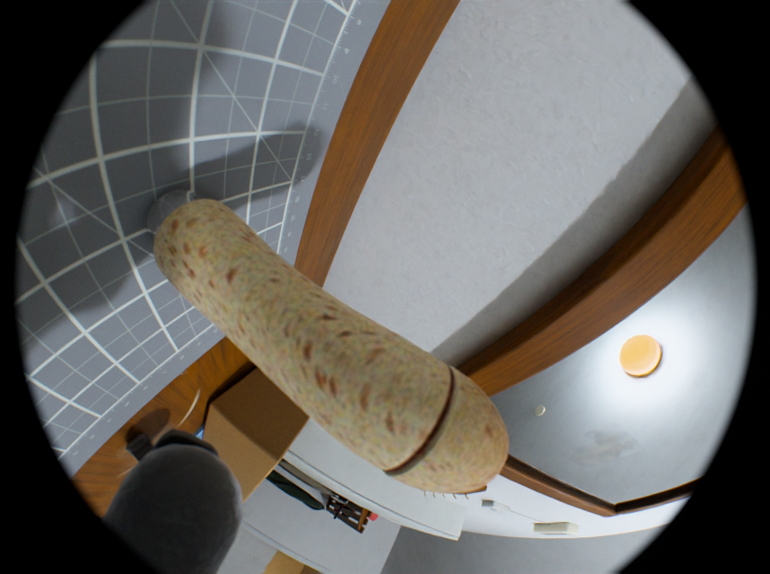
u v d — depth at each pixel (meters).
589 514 0.408
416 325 0.278
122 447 0.074
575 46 0.087
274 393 0.208
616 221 0.133
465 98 0.140
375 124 0.136
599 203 0.134
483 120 0.144
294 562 2.224
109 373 0.055
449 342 0.270
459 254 0.210
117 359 0.057
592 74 0.092
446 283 0.231
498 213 0.176
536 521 0.576
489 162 0.159
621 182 0.119
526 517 0.573
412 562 1.255
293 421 0.194
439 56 0.129
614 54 0.076
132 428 0.080
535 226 0.167
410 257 0.234
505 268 0.197
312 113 0.082
